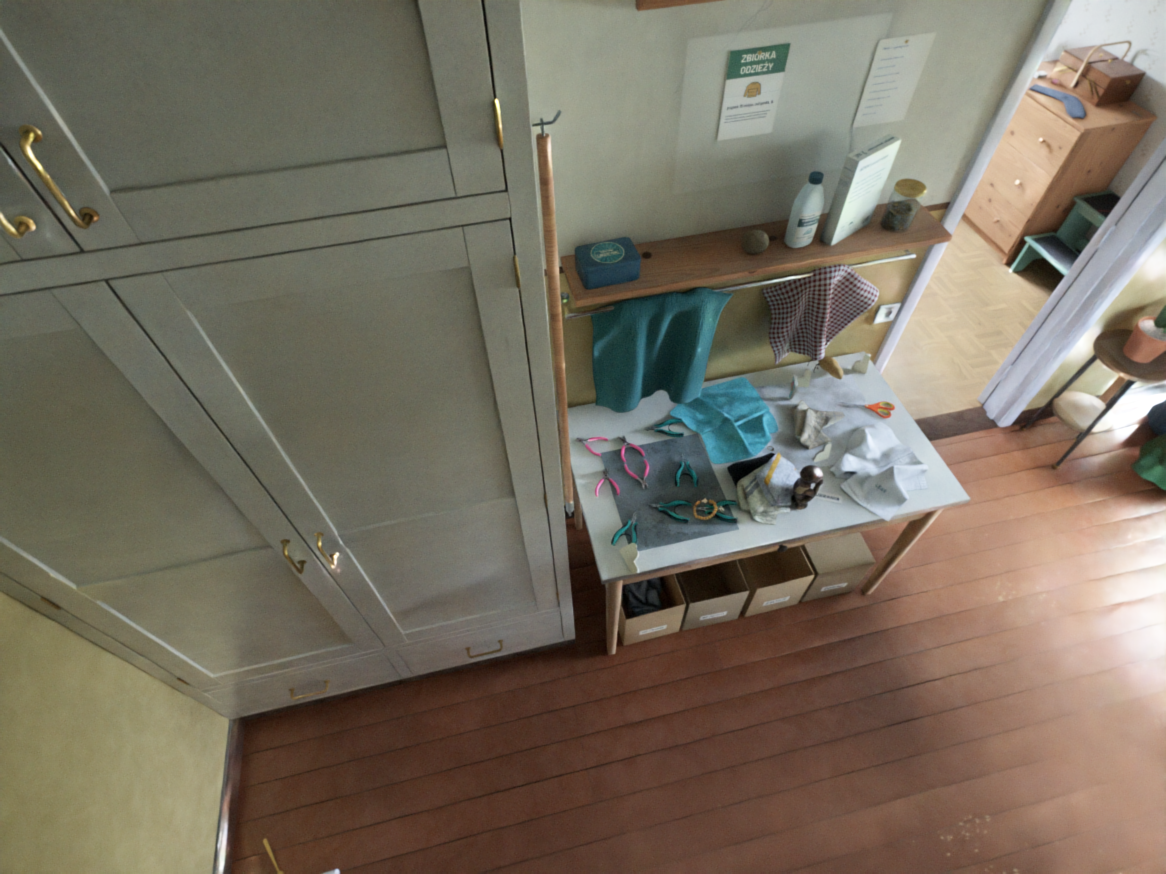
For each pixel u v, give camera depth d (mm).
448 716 2404
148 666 1883
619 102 1508
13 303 934
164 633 1774
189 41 745
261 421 1226
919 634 2545
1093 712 2352
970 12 1531
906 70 1605
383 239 984
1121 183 3567
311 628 1947
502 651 2419
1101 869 2067
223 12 731
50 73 740
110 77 755
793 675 2460
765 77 1537
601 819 2186
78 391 1088
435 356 1205
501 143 902
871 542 2798
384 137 876
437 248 1017
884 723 2347
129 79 761
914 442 2162
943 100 1697
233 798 2228
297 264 985
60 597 1519
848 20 1480
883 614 2598
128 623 1676
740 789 2229
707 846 2130
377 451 1379
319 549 1539
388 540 1662
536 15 1329
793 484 1996
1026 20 1578
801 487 1921
